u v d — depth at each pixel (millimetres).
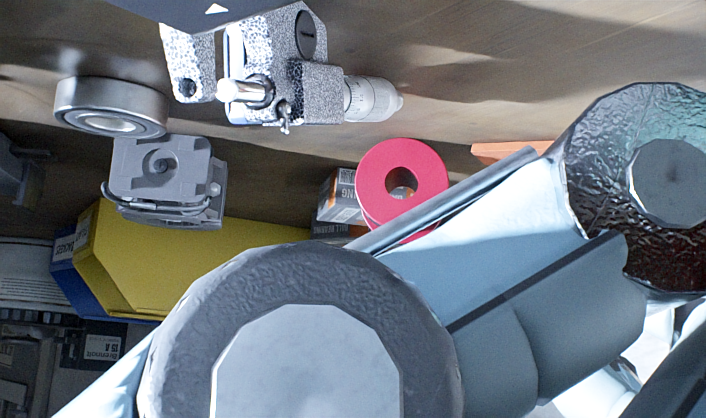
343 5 271
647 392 80
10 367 2070
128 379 64
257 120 248
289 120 254
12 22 311
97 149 493
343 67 326
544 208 72
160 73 352
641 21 266
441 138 411
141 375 65
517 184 74
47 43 329
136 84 365
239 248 682
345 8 273
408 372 62
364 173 411
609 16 264
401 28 285
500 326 66
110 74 359
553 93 336
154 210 485
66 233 807
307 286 63
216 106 390
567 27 274
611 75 312
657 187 71
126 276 644
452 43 294
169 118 416
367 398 61
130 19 298
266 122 257
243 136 437
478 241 71
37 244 914
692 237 71
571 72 312
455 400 62
